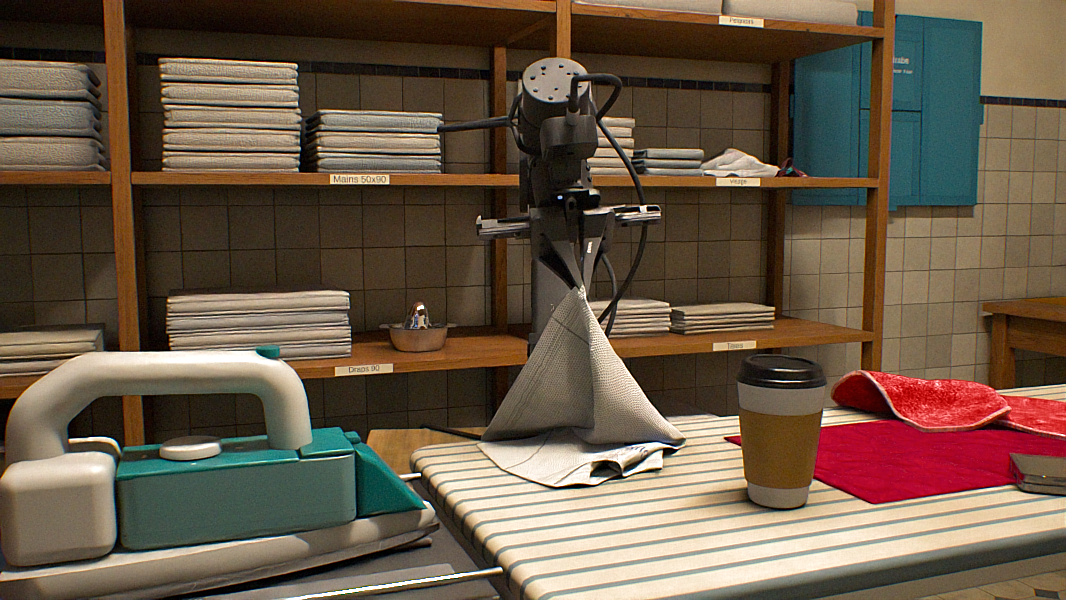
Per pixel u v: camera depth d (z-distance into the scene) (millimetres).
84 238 1968
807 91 2528
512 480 759
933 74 2674
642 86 2388
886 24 2105
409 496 654
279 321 1783
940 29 2670
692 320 2144
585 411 837
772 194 2536
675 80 2419
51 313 1960
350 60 2127
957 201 2744
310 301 1797
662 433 833
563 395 835
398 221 2201
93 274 1981
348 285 2175
